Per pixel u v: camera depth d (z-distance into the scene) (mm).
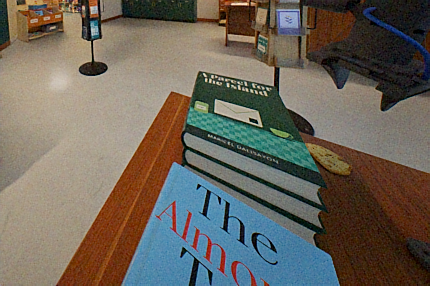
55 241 773
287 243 182
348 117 1396
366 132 1255
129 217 277
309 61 2379
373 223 259
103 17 5606
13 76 2290
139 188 316
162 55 2783
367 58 258
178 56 2719
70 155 1170
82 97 1790
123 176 337
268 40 1317
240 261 172
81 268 228
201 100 365
